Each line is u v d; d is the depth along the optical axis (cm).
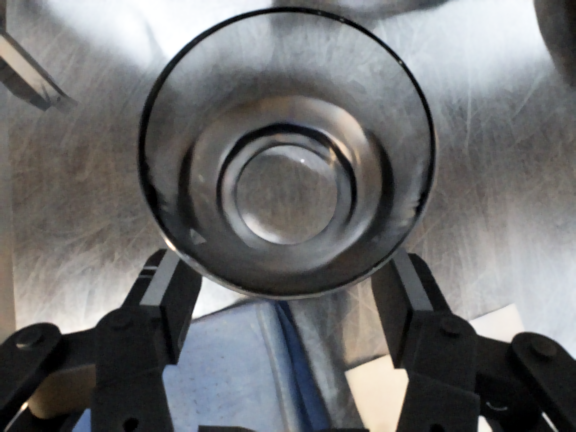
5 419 6.8
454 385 7.3
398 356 10.1
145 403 6.3
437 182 25.4
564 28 27.3
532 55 26.9
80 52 26.0
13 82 13.4
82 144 25.1
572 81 26.7
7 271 79.8
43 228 24.2
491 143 25.9
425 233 24.8
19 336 8.0
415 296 9.7
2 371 7.4
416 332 9.2
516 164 25.7
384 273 11.6
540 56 26.9
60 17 26.3
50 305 23.5
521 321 24.2
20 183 24.6
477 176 25.5
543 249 24.9
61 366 8.1
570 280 24.7
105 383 6.8
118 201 24.6
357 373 23.3
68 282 23.8
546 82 26.6
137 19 26.5
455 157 25.6
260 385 21.9
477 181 25.4
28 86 13.5
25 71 13.1
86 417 20.6
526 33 27.2
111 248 24.1
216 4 26.8
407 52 26.6
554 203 25.4
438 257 24.6
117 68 25.9
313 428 22.0
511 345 8.2
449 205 25.2
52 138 25.1
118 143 25.1
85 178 24.7
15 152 24.9
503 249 24.8
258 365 22.0
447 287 24.4
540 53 27.0
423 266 11.6
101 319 8.7
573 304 24.4
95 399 6.4
